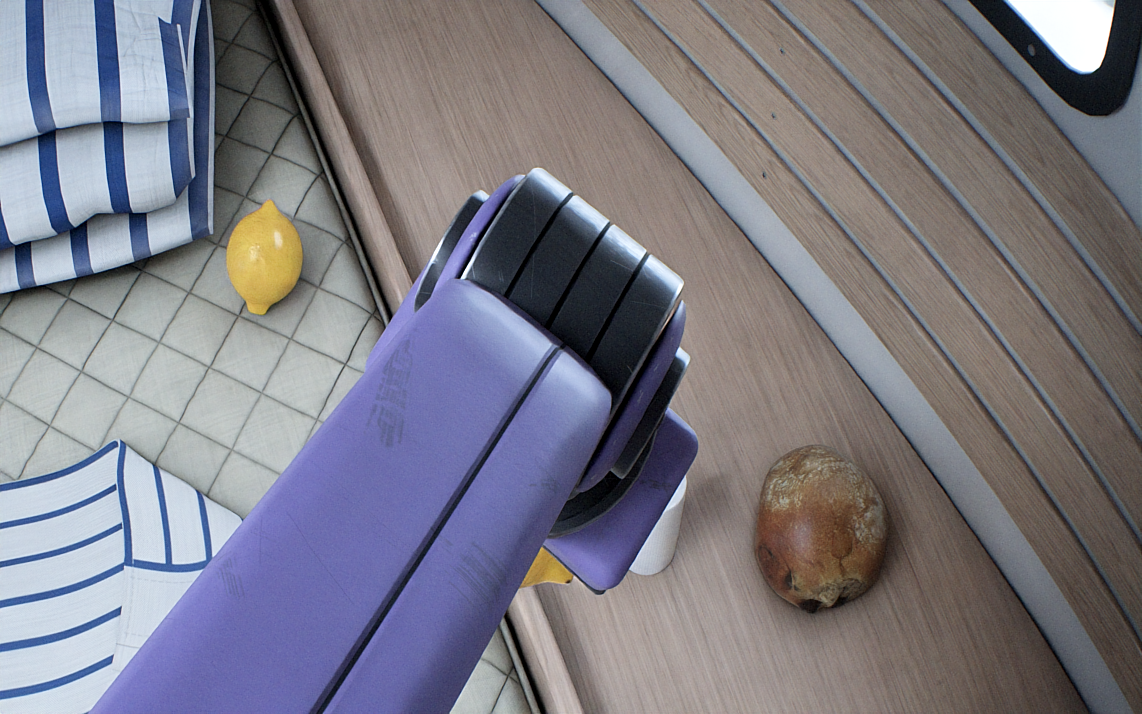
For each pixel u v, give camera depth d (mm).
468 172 1036
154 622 866
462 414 201
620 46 1029
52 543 909
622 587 854
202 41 1076
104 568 894
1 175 903
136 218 976
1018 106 602
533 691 859
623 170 1018
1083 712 759
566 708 785
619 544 360
